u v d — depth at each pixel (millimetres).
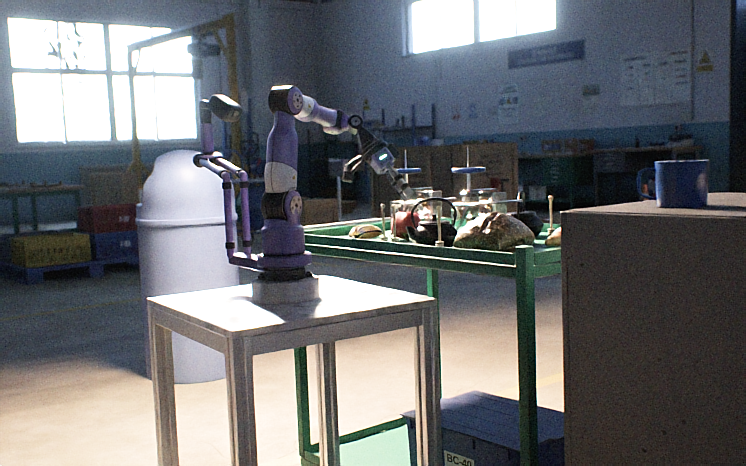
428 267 1931
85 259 7447
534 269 1721
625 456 1501
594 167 11966
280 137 1821
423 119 15504
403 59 15780
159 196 3750
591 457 1559
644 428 1466
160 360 1933
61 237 7298
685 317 1386
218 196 3824
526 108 13618
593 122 12655
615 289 1485
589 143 12432
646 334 1445
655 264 1420
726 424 1348
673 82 11586
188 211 3750
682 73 11474
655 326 1430
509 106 13886
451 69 14838
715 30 11083
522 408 1744
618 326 1487
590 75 12624
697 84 11337
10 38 14196
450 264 1871
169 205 3743
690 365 1387
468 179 2208
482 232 1889
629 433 1490
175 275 3772
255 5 16662
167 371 1944
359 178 17120
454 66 14776
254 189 9859
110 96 15309
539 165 13516
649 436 1459
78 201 8693
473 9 14439
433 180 10798
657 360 1433
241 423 1569
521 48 13589
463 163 10335
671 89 11618
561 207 13253
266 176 1829
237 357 1557
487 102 14254
